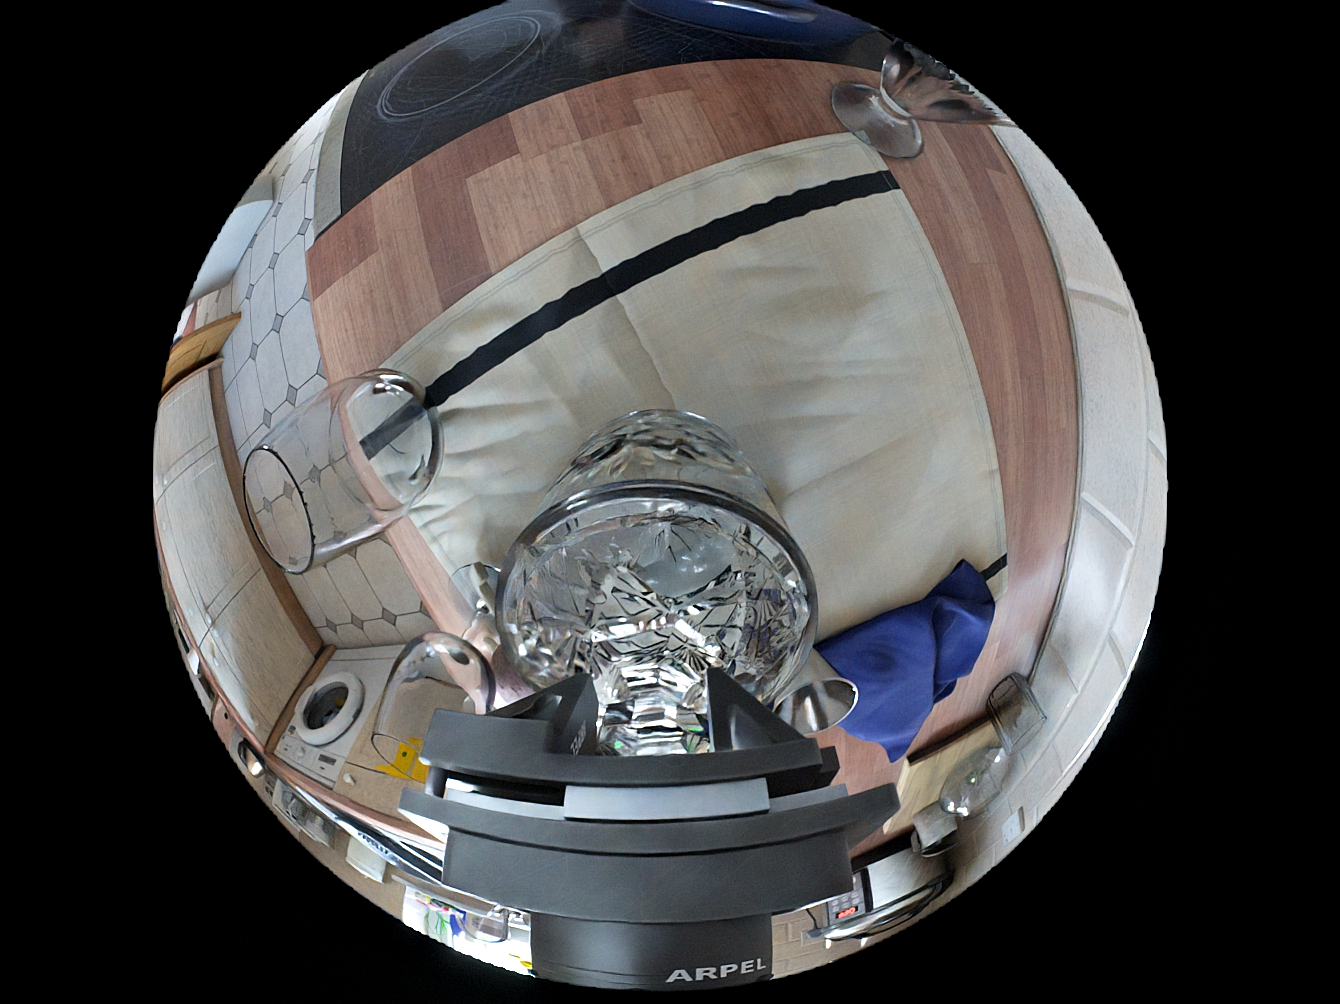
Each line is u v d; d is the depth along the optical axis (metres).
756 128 0.189
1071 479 0.262
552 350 0.243
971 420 0.249
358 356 0.241
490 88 0.178
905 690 0.316
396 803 0.699
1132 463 0.155
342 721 1.003
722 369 0.245
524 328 0.238
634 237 0.219
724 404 0.252
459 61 0.156
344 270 0.217
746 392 0.250
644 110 0.186
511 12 0.122
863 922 0.329
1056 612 0.312
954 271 0.214
